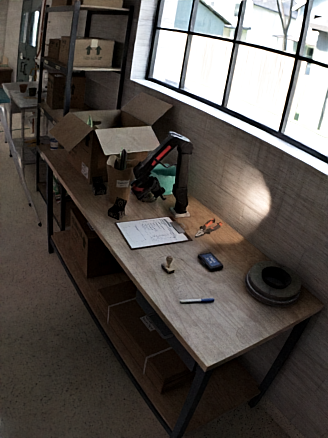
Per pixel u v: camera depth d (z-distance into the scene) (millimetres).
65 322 2211
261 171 1631
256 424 1714
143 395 1669
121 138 1938
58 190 3247
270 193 1606
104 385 1844
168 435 1614
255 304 1363
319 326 1447
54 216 3137
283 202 1548
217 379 1786
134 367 1792
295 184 1474
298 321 1318
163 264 1483
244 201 1761
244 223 1785
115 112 2335
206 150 1945
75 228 2434
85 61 2453
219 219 1916
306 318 1358
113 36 2661
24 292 2372
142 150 1954
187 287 1404
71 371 1886
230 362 1901
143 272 1446
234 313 1306
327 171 1357
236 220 1832
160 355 1717
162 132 2283
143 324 1889
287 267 1515
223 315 1290
